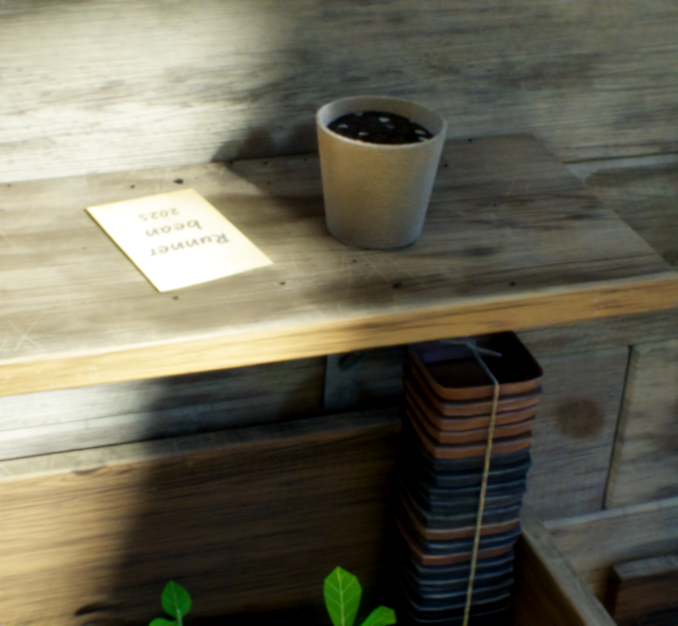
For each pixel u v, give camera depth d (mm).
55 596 1093
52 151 970
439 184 993
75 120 965
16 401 1047
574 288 893
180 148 997
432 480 1050
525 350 1053
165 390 1080
